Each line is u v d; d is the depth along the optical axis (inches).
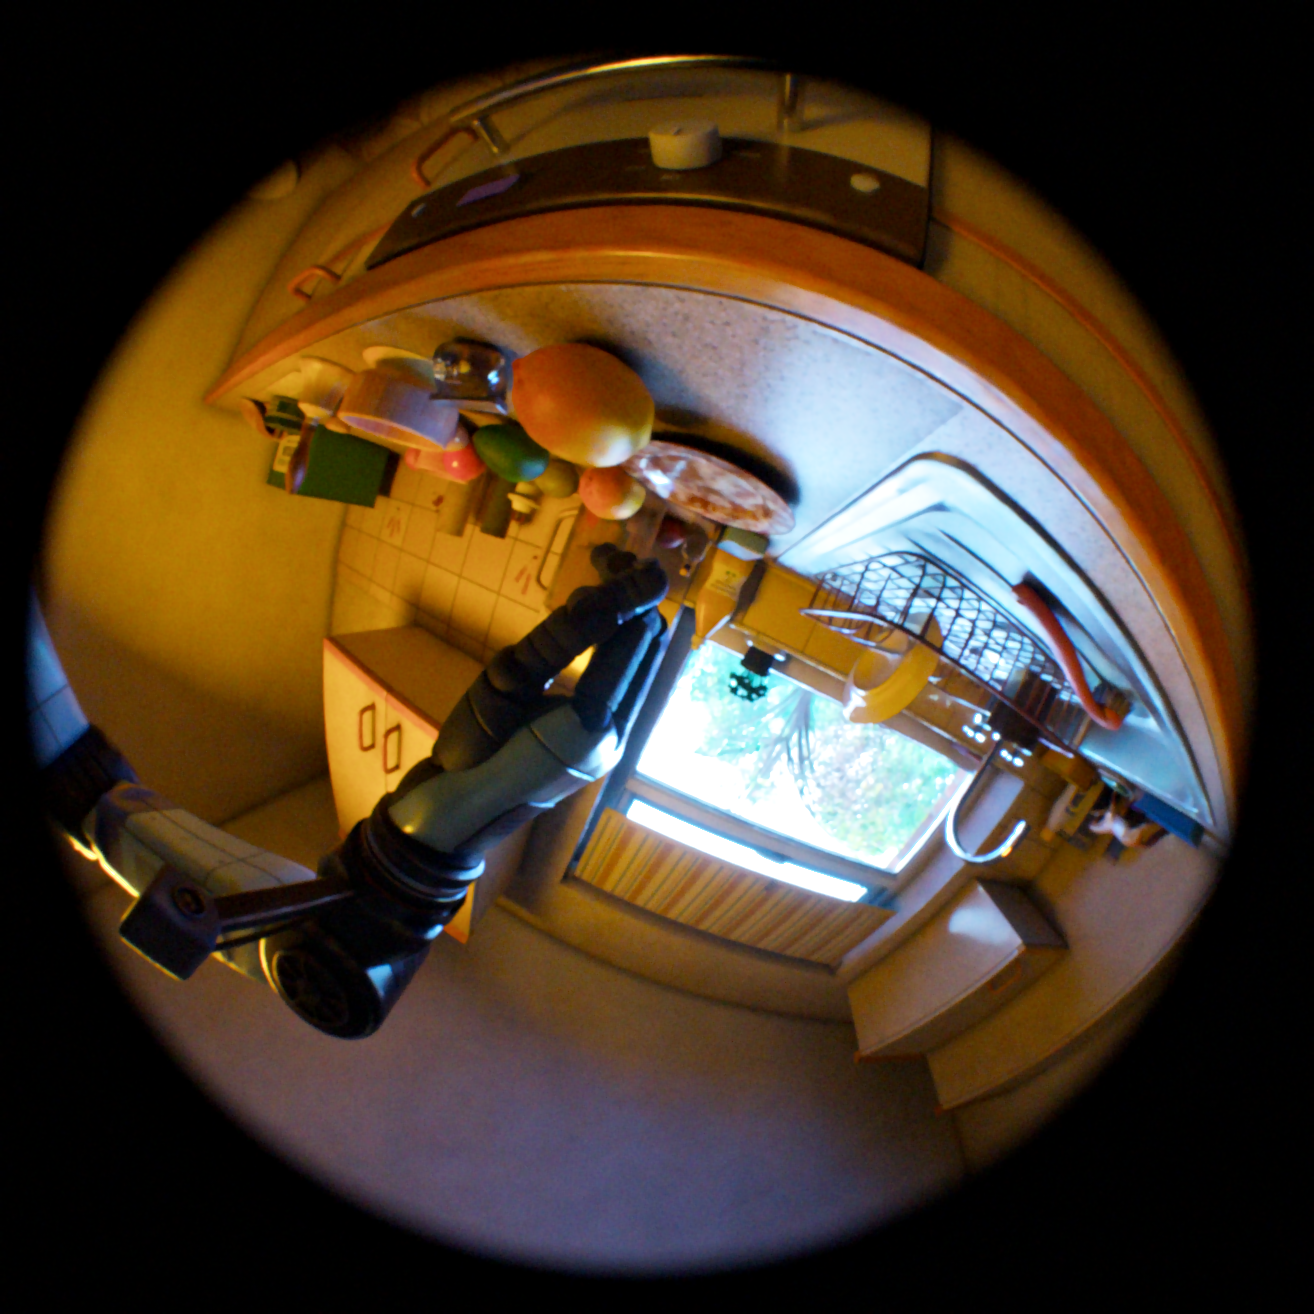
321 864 3.20
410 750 21.66
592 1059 24.55
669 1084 22.82
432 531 31.54
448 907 4.16
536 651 3.95
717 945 35.49
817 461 6.97
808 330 3.11
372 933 3.09
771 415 5.96
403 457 30.80
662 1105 19.65
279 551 27.12
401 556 33.28
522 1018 27.29
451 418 9.14
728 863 32.88
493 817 4.18
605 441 6.18
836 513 9.35
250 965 1.99
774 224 1.97
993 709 17.98
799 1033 32.15
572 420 5.52
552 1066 22.15
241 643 25.34
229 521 18.65
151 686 12.82
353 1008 2.41
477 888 24.83
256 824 28.50
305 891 2.53
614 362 5.22
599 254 2.70
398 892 3.51
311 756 42.27
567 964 37.88
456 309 4.30
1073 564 3.31
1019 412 2.01
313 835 34.68
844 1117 15.76
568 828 35.09
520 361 4.97
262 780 31.91
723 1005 36.93
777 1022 34.33
